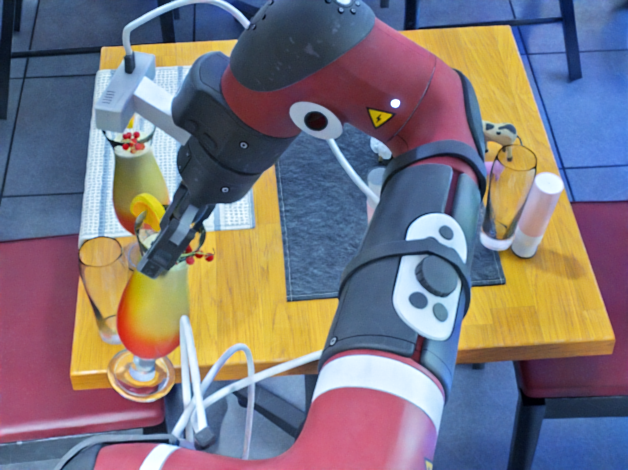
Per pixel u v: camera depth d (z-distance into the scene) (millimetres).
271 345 1482
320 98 920
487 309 1520
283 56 895
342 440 722
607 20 3279
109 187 1694
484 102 1829
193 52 1934
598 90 3053
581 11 3313
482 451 2253
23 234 2697
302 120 934
